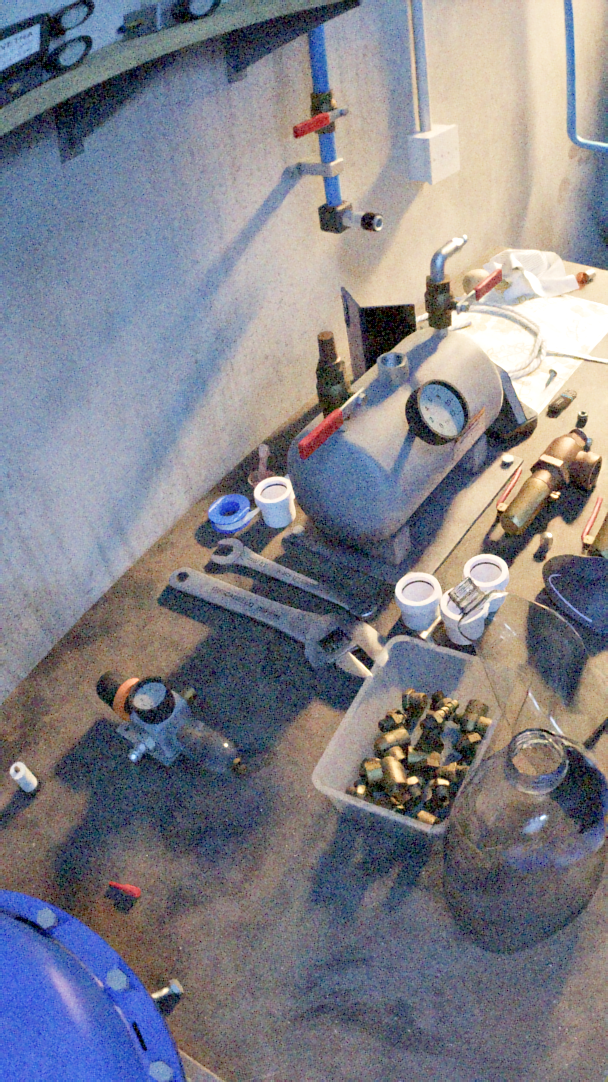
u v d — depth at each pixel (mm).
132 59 424
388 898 701
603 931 669
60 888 704
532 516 966
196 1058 596
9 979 353
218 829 751
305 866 724
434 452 889
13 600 838
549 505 1016
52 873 715
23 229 653
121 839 743
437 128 1152
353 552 971
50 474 827
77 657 894
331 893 706
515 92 1343
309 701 844
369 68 981
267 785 781
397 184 1171
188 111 761
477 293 919
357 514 856
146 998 408
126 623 924
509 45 1247
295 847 737
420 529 991
